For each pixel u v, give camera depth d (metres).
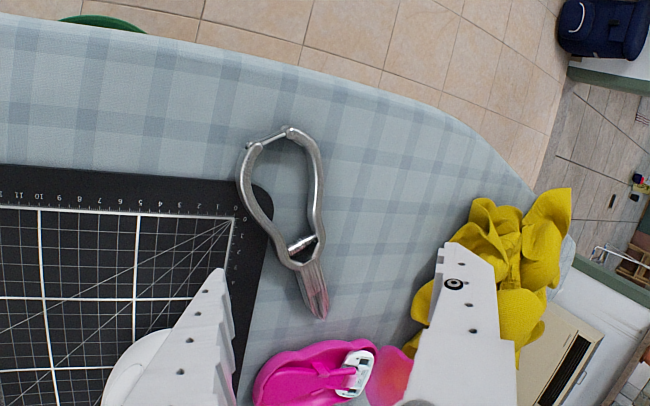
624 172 2.968
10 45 0.124
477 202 0.305
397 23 1.209
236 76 0.180
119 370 0.173
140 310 0.194
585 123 2.163
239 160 0.189
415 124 0.247
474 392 0.052
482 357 0.058
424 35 1.280
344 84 0.213
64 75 0.140
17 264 0.152
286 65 0.196
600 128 2.333
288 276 0.240
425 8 1.240
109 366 0.195
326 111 0.211
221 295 0.098
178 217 0.188
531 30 1.569
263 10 0.988
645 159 3.281
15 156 0.140
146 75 0.159
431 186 0.275
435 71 1.362
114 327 0.190
